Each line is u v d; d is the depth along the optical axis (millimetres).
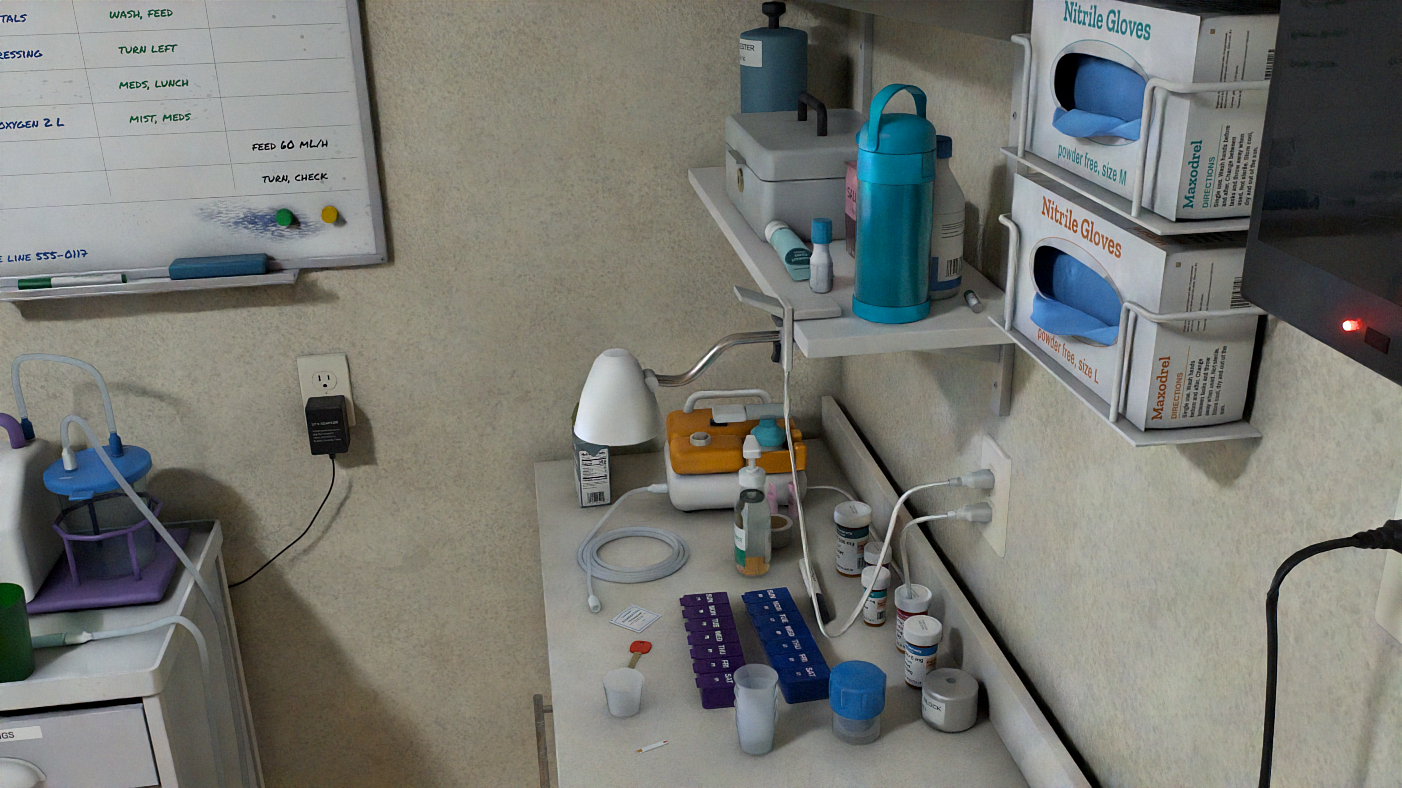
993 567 1369
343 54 1676
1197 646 951
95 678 1498
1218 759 934
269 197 1729
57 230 1704
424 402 1882
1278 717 852
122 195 1700
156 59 1644
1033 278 996
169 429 1839
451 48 1704
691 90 1773
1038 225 977
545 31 1714
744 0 1738
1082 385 923
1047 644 1237
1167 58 782
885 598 1469
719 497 1730
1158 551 1000
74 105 1650
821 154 1387
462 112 1737
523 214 1801
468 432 1910
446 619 2022
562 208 1807
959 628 1385
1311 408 790
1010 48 1214
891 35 1581
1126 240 844
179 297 1772
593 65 1740
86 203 1696
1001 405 1282
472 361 1870
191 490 1878
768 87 1656
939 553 1551
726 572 1603
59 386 1792
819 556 1635
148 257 1734
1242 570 882
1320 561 793
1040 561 1238
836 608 1518
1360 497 750
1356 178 562
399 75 1707
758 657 1427
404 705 2068
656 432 1187
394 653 2030
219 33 1644
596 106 1761
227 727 1857
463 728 2101
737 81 1778
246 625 1973
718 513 1751
